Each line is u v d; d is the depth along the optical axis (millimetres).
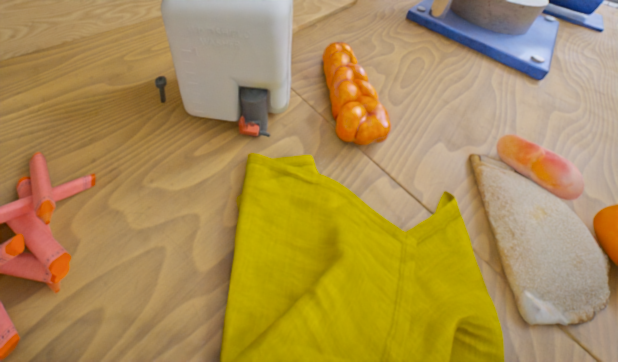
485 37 509
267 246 211
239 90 292
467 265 213
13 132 280
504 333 190
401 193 267
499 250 228
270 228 221
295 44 467
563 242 212
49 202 196
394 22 573
